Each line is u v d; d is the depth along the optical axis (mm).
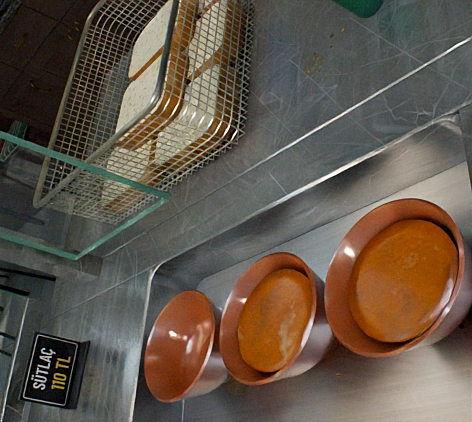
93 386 546
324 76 440
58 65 3065
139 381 491
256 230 466
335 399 377
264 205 439
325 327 366
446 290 300
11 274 4414
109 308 581
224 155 514
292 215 442
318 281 375
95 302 613
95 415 522
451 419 307
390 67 384
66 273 624
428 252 317
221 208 485
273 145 460
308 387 400
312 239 456
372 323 329
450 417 308
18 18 2767
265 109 489
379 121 373
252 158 477
